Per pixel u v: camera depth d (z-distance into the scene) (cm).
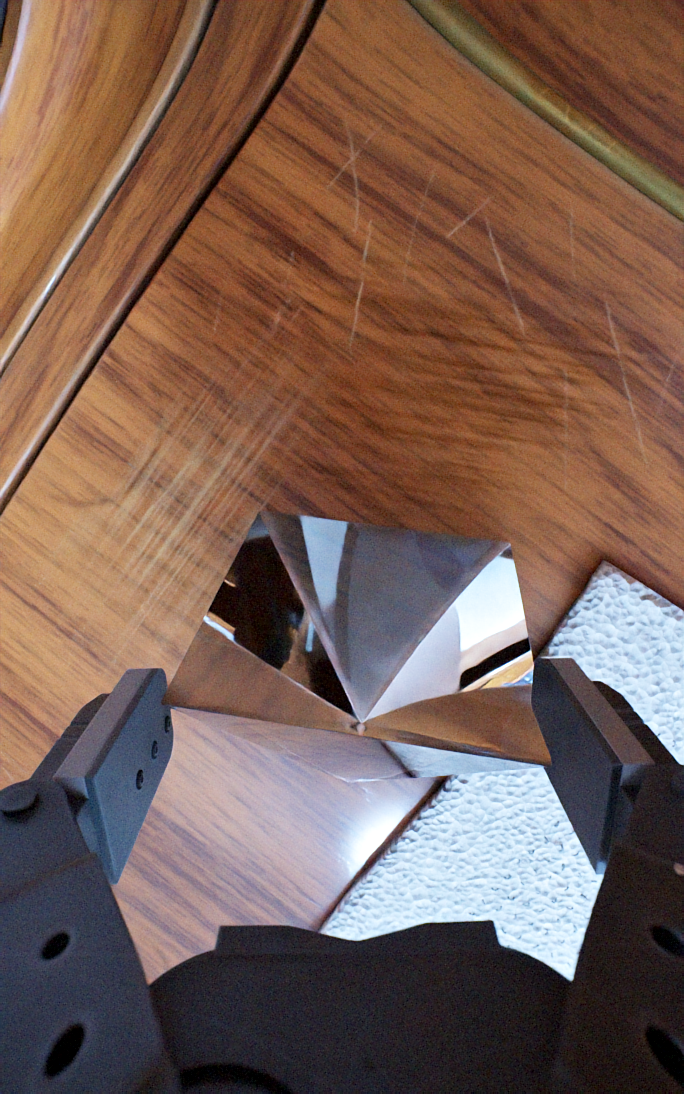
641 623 17.2
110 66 15.9
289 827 19.8
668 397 16.9
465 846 18.6
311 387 18.0
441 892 18.9
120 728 10.0
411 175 16.9
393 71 16.6
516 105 16.4
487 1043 5.2
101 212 18.2
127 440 18.8
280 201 17.4
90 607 19.6
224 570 18.9
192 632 19.3
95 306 18.4
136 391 18.5
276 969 5.8
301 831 19.7
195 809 20.1
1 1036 5.0
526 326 17.1
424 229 17.1
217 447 18.5
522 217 16.7
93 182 17.6
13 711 20.4
